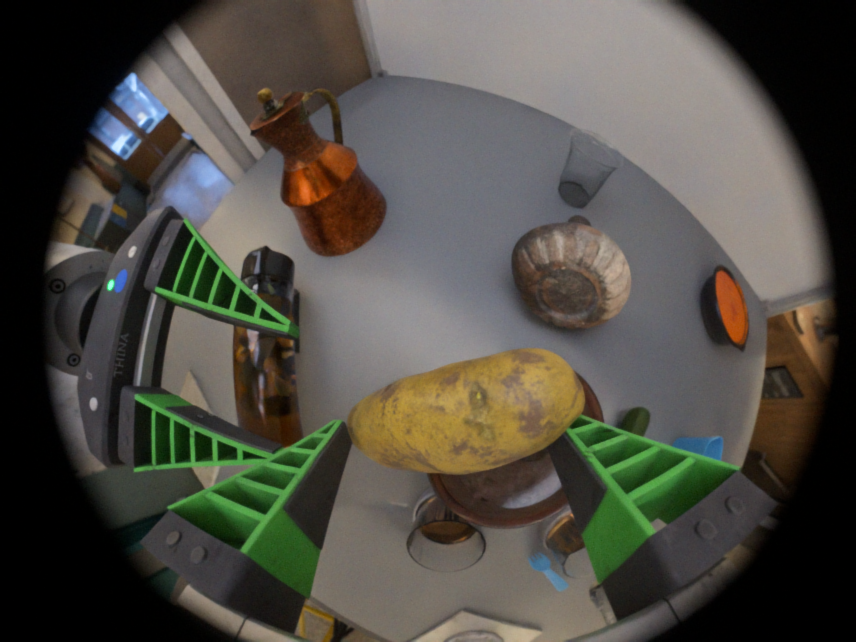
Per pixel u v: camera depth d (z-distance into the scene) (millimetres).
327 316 378
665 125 282
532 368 59
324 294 388
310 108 624
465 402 62
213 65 228
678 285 356
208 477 295
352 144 486
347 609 224
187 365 372
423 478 310
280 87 457
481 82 507
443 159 449
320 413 340
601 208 405
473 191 422
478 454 61
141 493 448
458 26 337
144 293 57
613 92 311
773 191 153
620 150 443
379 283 386
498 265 383
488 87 514
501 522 175
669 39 122
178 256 68
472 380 64
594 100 367
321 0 269
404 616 222
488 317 363
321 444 75
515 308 365
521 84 450
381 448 76
